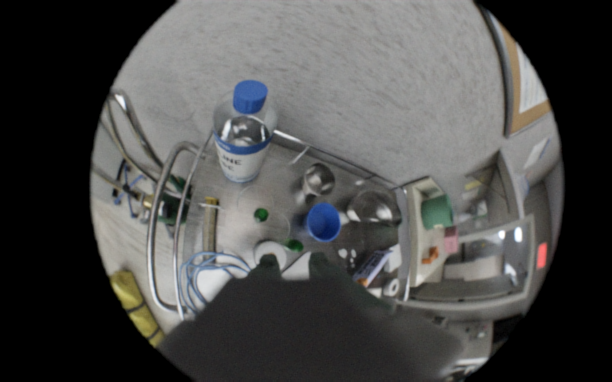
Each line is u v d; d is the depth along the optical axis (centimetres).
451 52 7.6
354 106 22.8
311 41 11.8
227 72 14.2
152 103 10.5
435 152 31.3
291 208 25.5
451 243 61.6
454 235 60.6
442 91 15.0
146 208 12.5
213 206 15.8
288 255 22.3
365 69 15.6
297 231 24.7
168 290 30.1
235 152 12.2
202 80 13.6
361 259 30.9
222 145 11.2
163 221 21.2
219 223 17.4
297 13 7.4
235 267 16.1
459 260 300.9
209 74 13.1
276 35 10.3
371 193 37.0
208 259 12.8
